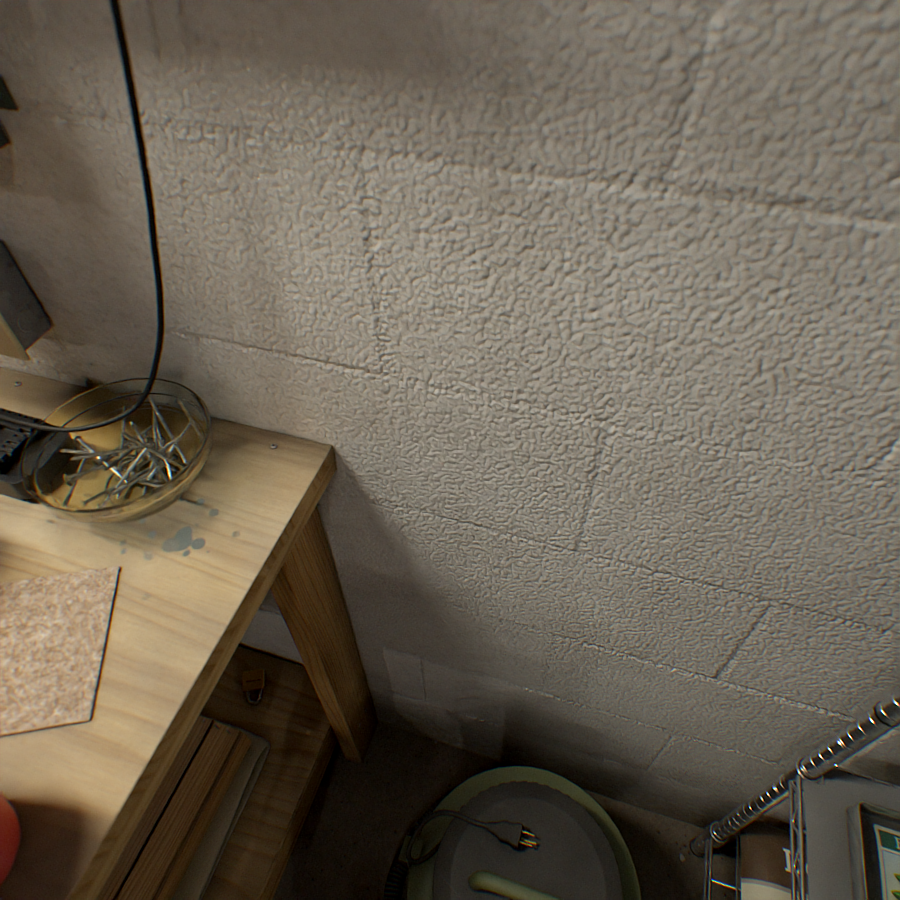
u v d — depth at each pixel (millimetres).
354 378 603
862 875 722
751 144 360
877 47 313
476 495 679
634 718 970
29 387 754
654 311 456
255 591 590
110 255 582
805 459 511
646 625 766
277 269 534
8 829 427
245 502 640
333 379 613
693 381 489
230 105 440
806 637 686
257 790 1106
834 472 512
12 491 626
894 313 405
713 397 494
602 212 415
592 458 584
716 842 1107
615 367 502
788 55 326
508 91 379
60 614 560
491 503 681
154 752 487
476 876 803
